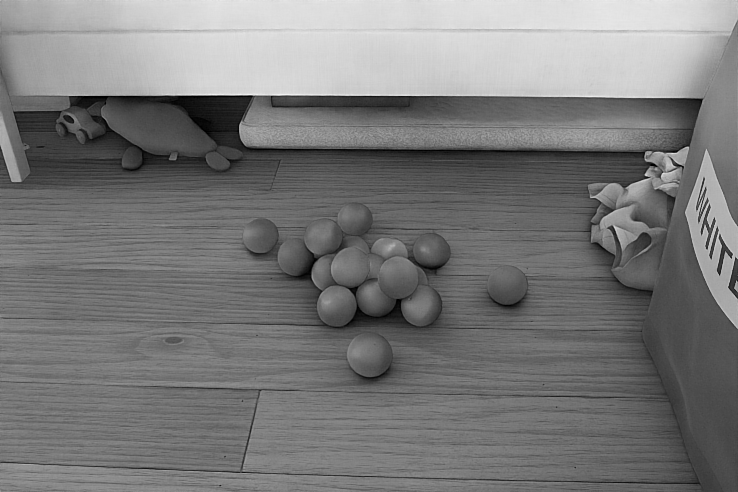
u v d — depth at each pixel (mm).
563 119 1522
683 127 1496
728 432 739
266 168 1522
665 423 918
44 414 948
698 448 824
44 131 1702
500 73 1319
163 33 1310
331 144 1552
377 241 1184
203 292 1165
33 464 878
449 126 1521
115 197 1429
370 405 954
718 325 723
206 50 1323
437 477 856
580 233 1293
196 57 1331
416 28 1306
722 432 751
